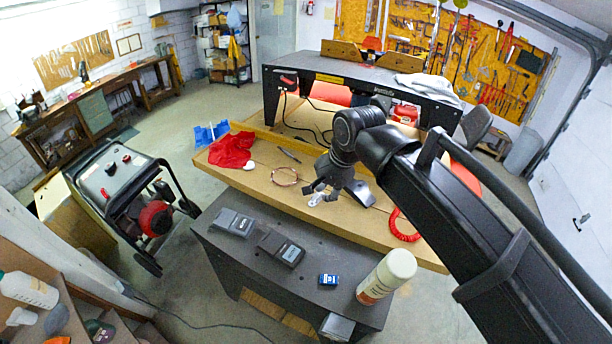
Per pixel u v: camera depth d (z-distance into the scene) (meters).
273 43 3.430
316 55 0.873
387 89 0.594
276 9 2.965
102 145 2.305
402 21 2.223
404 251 0.326
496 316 0.107
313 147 0.762
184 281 1.166
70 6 1.345
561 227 1.171
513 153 2.109
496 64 1.863
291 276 0.487
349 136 0.297
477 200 0.176
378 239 0.525
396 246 0.508
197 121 2.784
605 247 0.603
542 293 0.083
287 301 0.575
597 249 0.669
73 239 0.861
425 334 0.936
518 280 0.097
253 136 0.853
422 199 0.198
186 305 1.043
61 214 0.769
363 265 0.513
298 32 3.004
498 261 0.118
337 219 0.574
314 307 0.470
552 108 1.614
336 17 2.598
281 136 0.810
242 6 3.059
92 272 0.588
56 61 1.523
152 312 0.924
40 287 0.271
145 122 2.806
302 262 0.519
